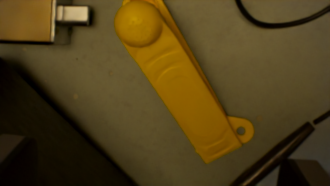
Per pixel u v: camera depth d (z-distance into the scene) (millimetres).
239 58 297
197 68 296
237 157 303
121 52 309
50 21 284
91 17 310
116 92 311
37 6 284
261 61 295
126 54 308
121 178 299
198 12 299
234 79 299
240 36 296
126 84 310
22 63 320
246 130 298
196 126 286
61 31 296
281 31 292
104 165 293
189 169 308
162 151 310
